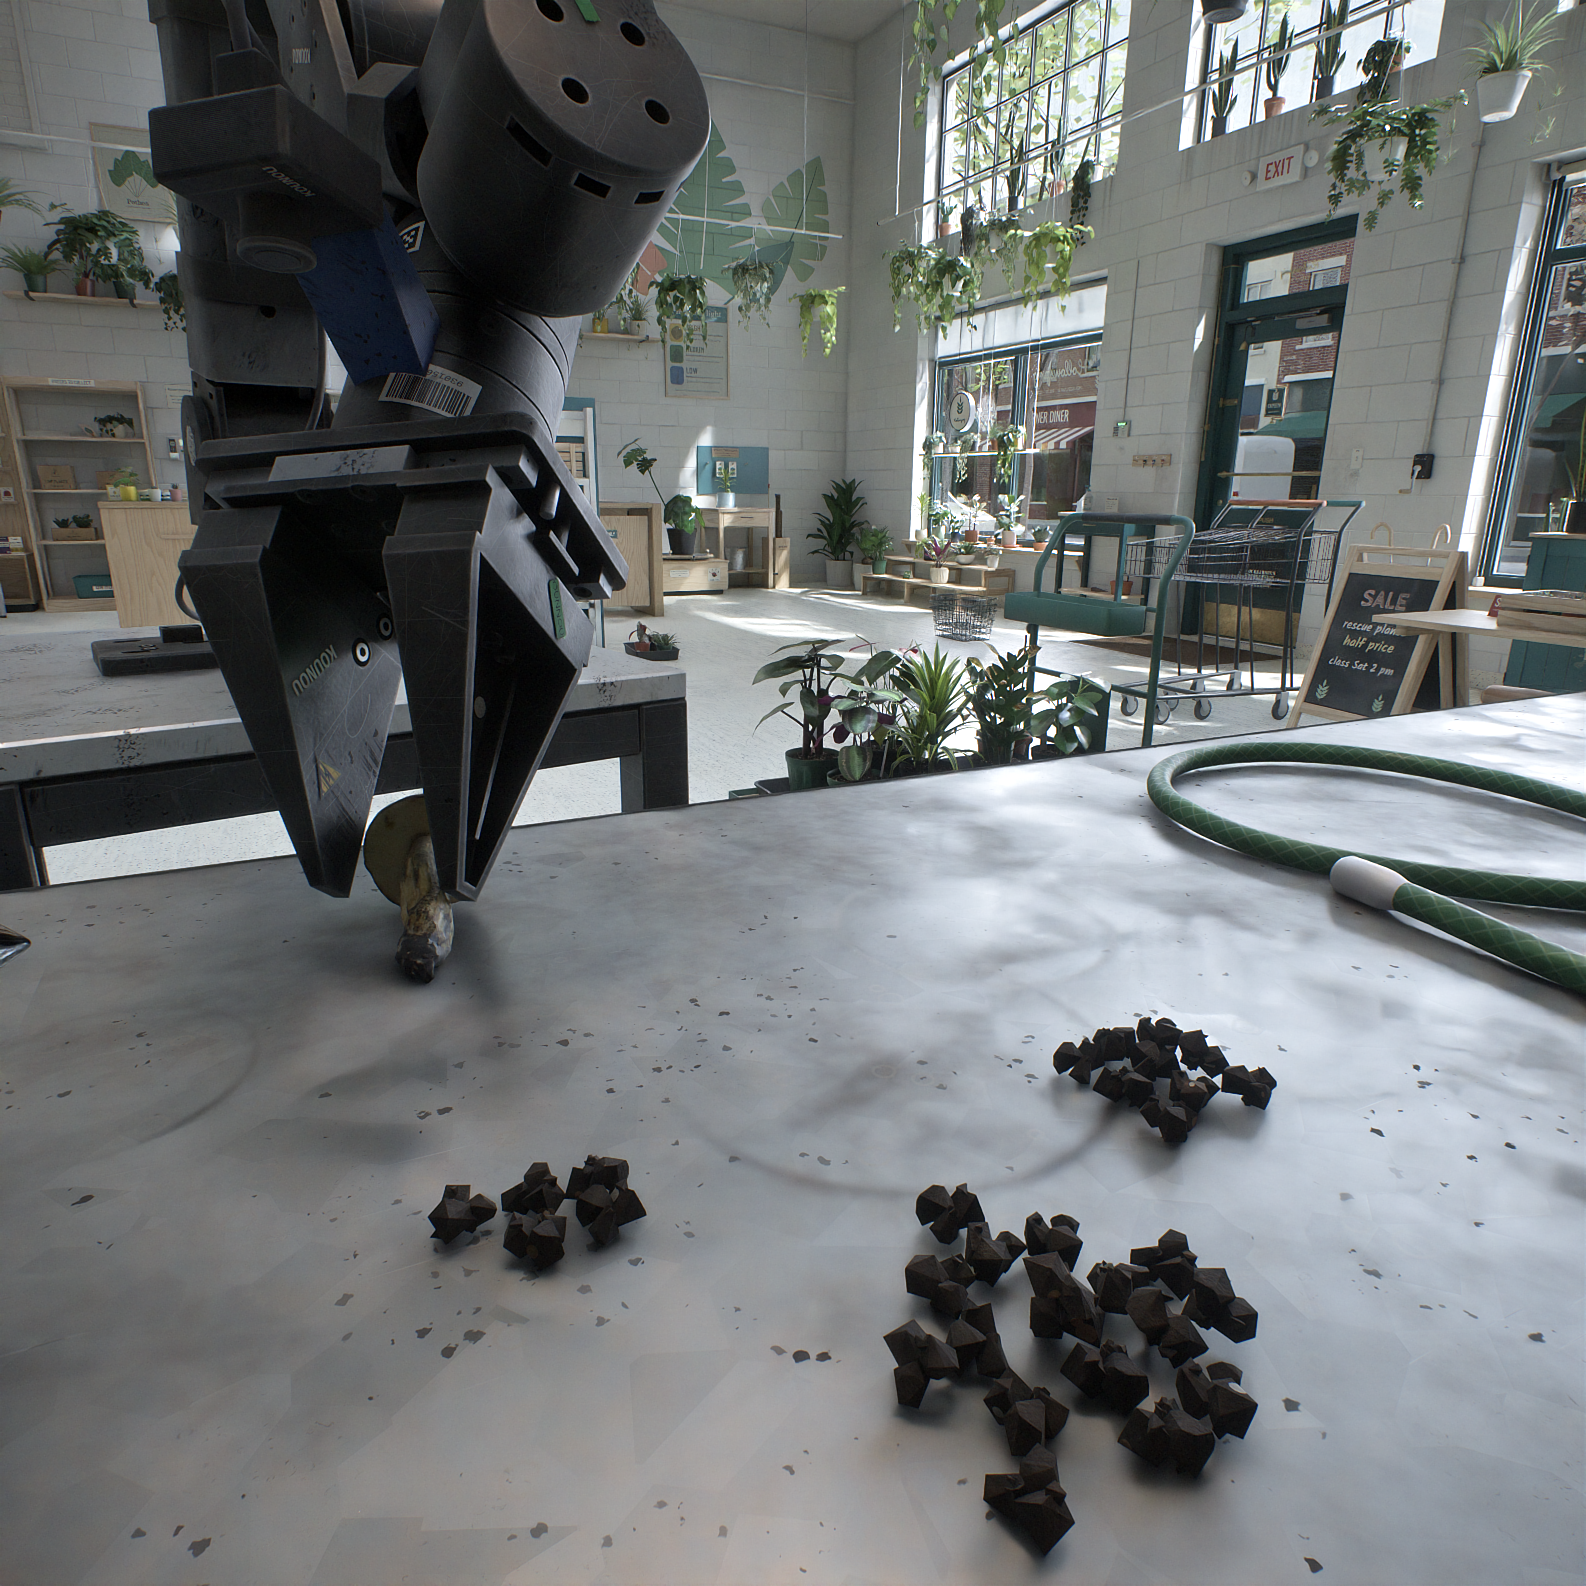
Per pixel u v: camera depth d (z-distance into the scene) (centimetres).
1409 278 579.1
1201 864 35.6
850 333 1119.8
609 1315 16.0
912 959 28.2
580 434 611.3
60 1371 14.9
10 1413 14.2
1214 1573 12.3
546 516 27.8
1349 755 47.7
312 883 29.1
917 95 390.3
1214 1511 13.0
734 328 1068.5
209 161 22.8
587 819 39.9
